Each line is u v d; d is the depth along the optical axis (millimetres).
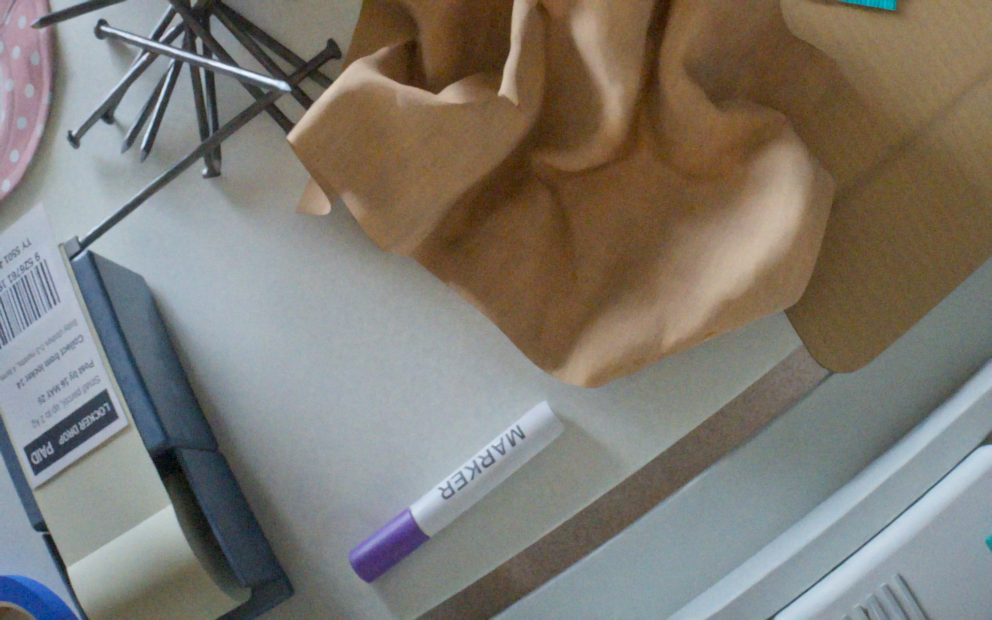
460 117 497
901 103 578
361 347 543
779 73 574
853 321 543
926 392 533
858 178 566
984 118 575
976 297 548
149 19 599
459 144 501
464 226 559
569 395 536
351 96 495
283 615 497
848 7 595
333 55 580
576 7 532
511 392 537
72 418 455
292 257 558
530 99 521
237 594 455
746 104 536
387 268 556
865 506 451
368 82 495
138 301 520
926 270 550
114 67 590
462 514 517
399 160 501
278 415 532
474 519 516
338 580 505
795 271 502
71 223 562
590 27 520
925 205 561
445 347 544
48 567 496
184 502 462
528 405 535
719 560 509
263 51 576
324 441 528
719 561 509
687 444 1226
